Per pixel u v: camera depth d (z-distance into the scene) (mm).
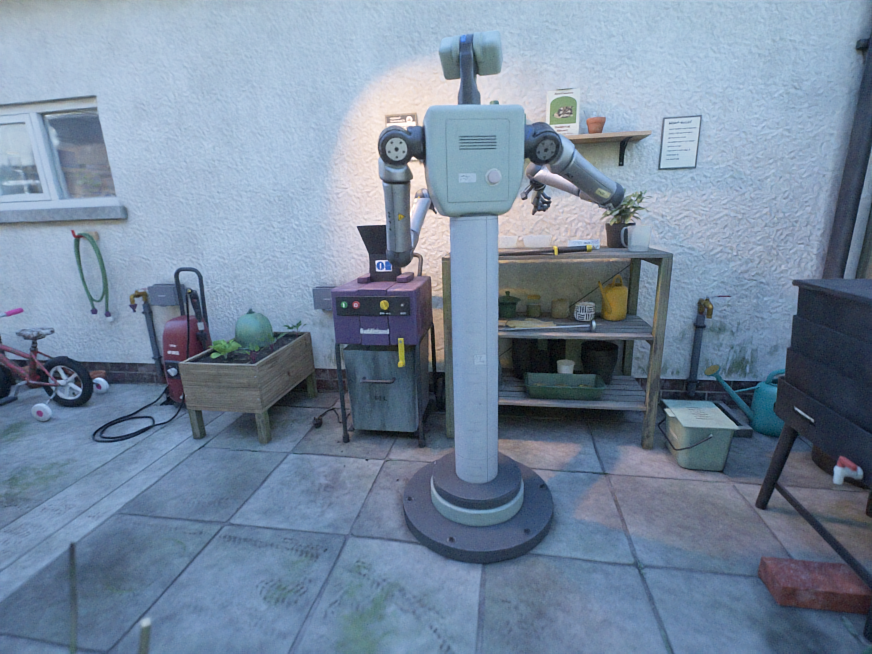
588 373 2063
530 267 2204
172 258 2540
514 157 1195
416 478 1634
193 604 1185
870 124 1741
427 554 1330
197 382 1990
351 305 1814
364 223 2290
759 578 1211
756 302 2068
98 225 2565
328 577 1264
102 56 2292
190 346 2318
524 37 1942
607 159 2015
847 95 1800
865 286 1155
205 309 2412
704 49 1842
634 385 2053
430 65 2037
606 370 2018
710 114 1900
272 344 2136
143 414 2371
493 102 1942
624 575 1230
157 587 1243
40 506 1622
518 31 1940
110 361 2817
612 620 1098
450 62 1244
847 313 1099
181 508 1584
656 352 1744
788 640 1032
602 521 1442
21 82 2409
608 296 1977
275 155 2275
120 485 1739
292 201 2325
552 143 1254
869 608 1027
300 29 2092
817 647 1013
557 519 1460
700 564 1259
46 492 1706
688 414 1737
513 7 1919
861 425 1056
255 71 2179
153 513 1562
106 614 1163
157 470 1831
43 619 1155
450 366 1912
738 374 2170
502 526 1371
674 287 2113
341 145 2204
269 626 1114
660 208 2031
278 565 1308
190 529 1472
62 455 1977
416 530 1381
